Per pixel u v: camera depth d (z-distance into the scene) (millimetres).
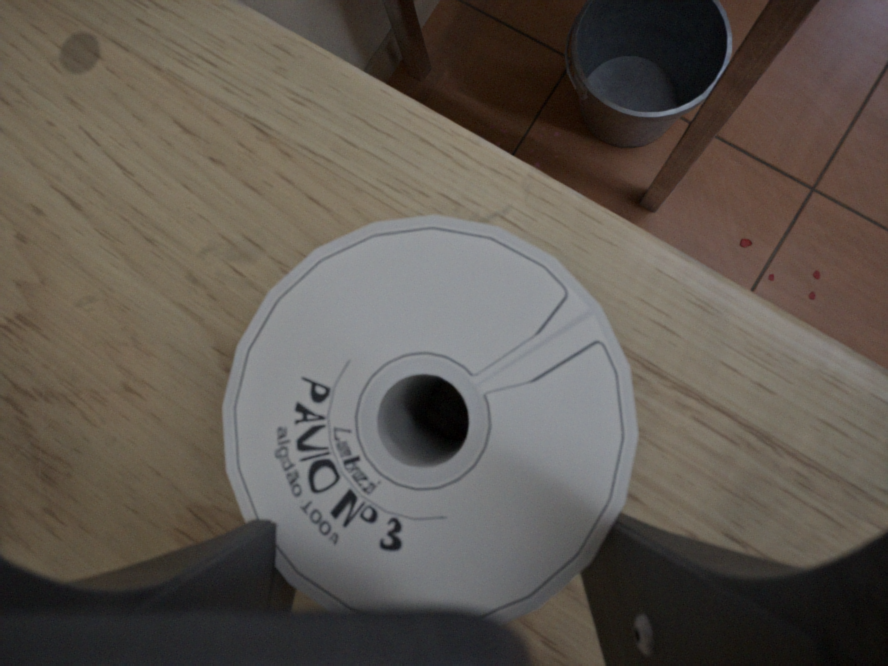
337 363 128
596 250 195
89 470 205
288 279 131
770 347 187
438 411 195
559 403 123
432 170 203
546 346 124
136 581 81
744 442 185
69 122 219
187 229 210
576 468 121
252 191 209
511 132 1129
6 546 206
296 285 131
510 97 1136
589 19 967
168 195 212
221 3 217
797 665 62
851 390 183
